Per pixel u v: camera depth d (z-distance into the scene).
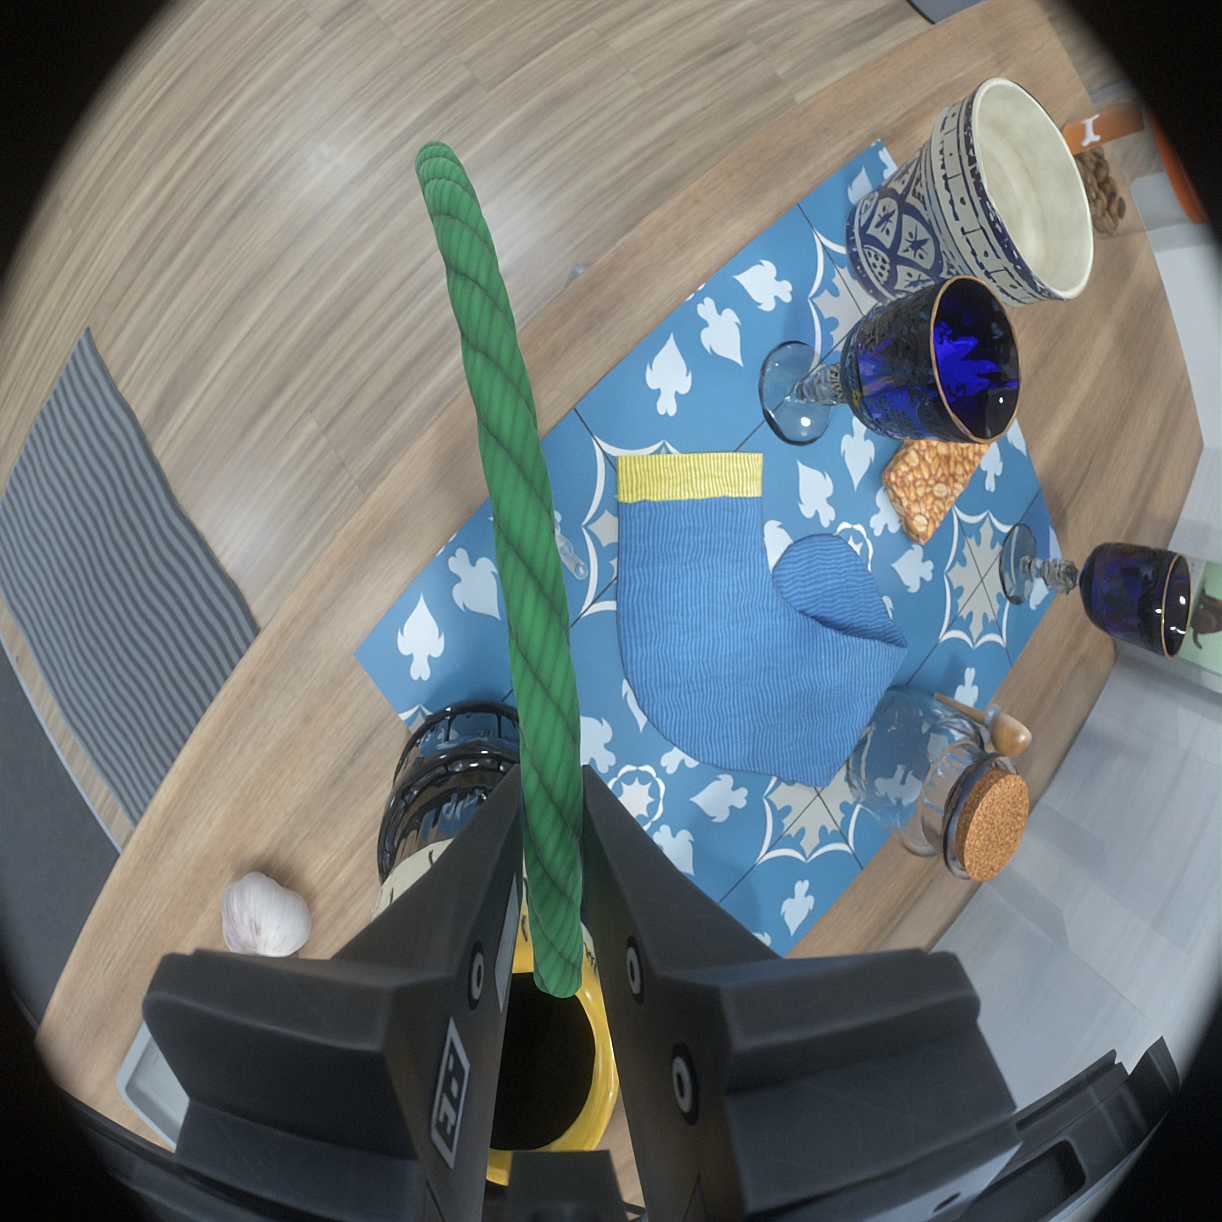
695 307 0.295
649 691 0.317
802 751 0.337
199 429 1.010
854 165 0.298
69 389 0.897
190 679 1.073
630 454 0.300
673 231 0.288
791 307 0.304
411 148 1.012
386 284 1.053
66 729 1.009
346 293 1.038
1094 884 0.320
